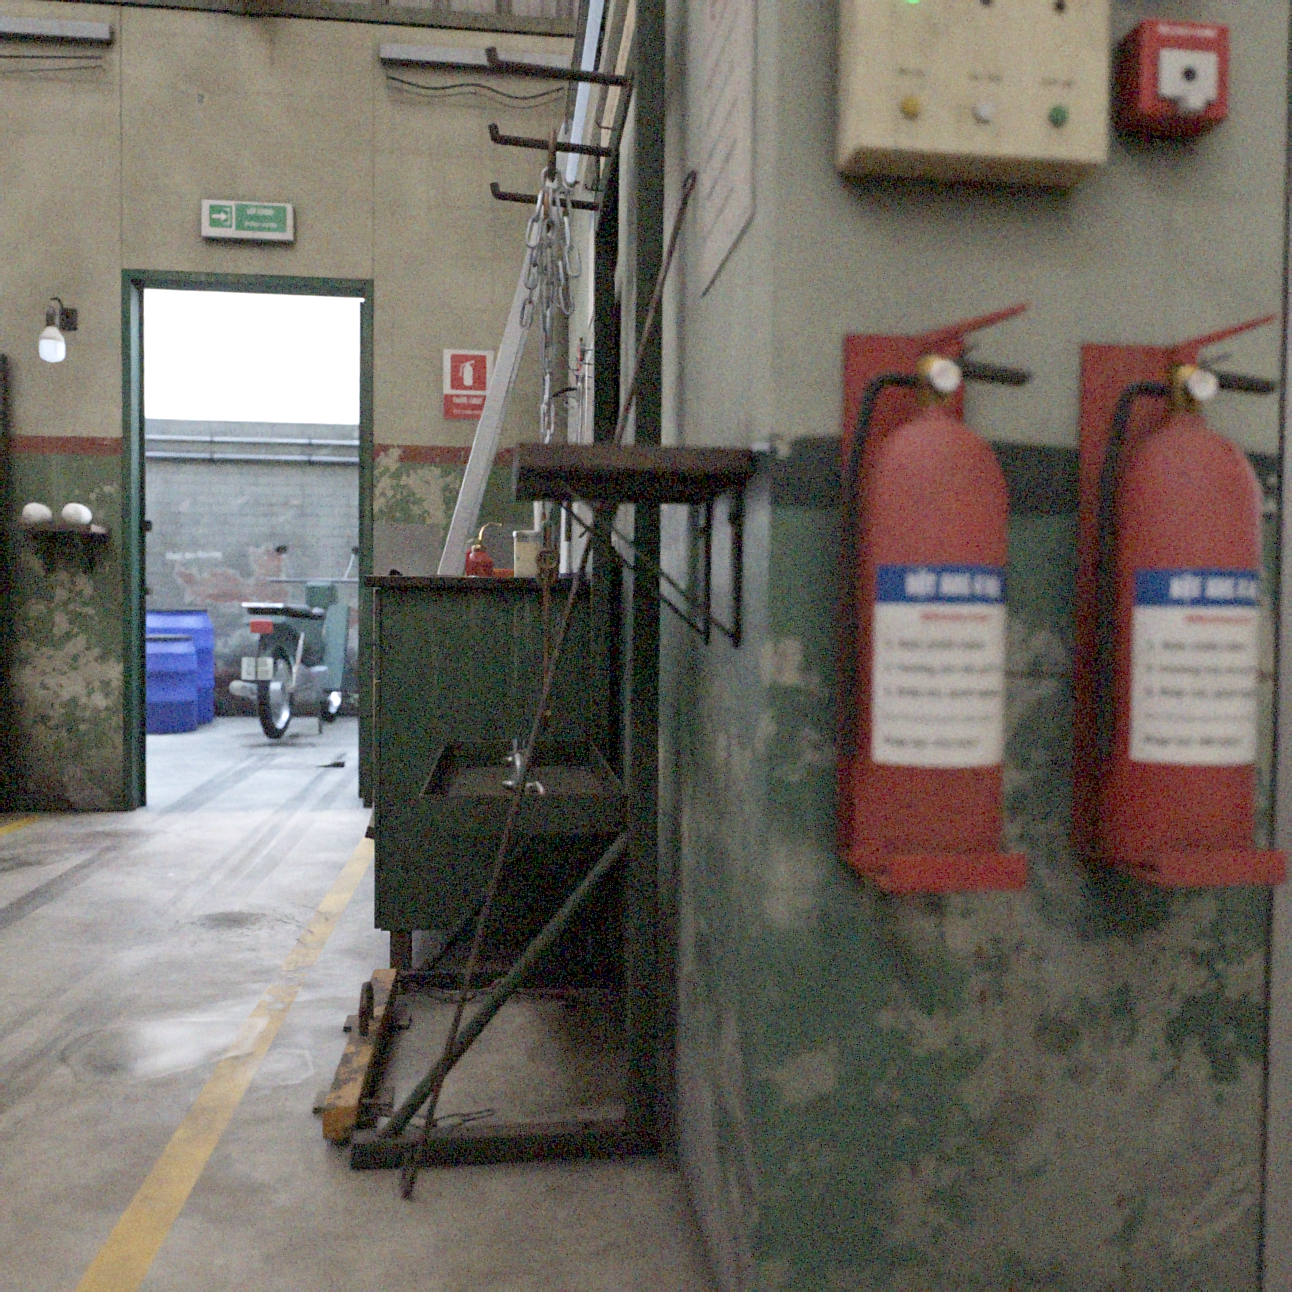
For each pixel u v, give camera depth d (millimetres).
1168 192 1097
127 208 4286
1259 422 1116
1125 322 1096
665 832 1729
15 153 4232
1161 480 981
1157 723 983
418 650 2371
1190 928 1123
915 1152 1095
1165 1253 1130
